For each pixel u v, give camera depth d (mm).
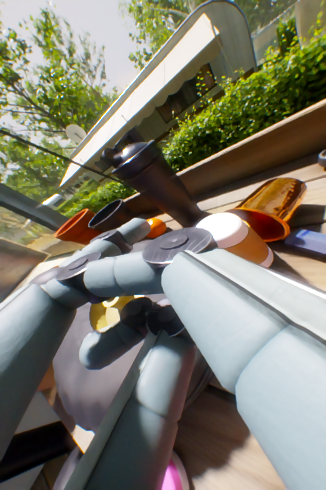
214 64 2827
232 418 118
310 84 1396
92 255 51
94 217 436
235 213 223
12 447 243
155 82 2708
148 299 66
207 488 104
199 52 1826
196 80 3035
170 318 52
